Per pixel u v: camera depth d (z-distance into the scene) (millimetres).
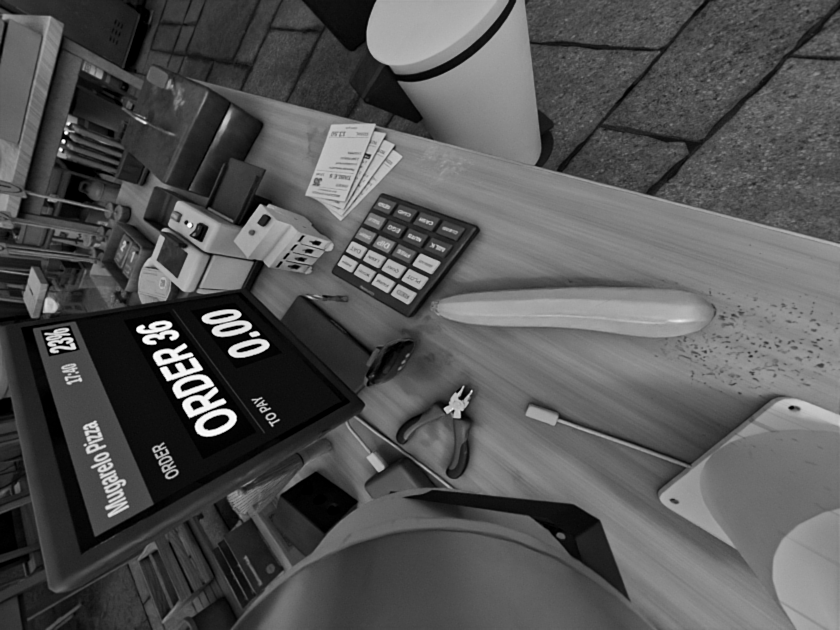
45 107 701
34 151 735
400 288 281
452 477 255
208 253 362
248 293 329
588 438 217
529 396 238
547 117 885
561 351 229
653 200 206
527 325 215
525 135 772
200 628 1196
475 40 474
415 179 302
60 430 167
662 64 811
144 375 210
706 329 189
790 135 686
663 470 195
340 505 305
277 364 253
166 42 2459
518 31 510
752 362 178
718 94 752
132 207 672
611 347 213
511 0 455
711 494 169
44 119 712
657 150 806
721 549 180
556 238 235
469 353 265
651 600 195
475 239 268
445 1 467
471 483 258
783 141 691
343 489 327
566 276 230
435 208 289
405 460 275
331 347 331
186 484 162
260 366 246
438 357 279
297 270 363
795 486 130
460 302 231
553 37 954
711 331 187
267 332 283
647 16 833
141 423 182
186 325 261
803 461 139
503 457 246
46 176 778
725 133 741
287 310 373
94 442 167
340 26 1264
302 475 360
